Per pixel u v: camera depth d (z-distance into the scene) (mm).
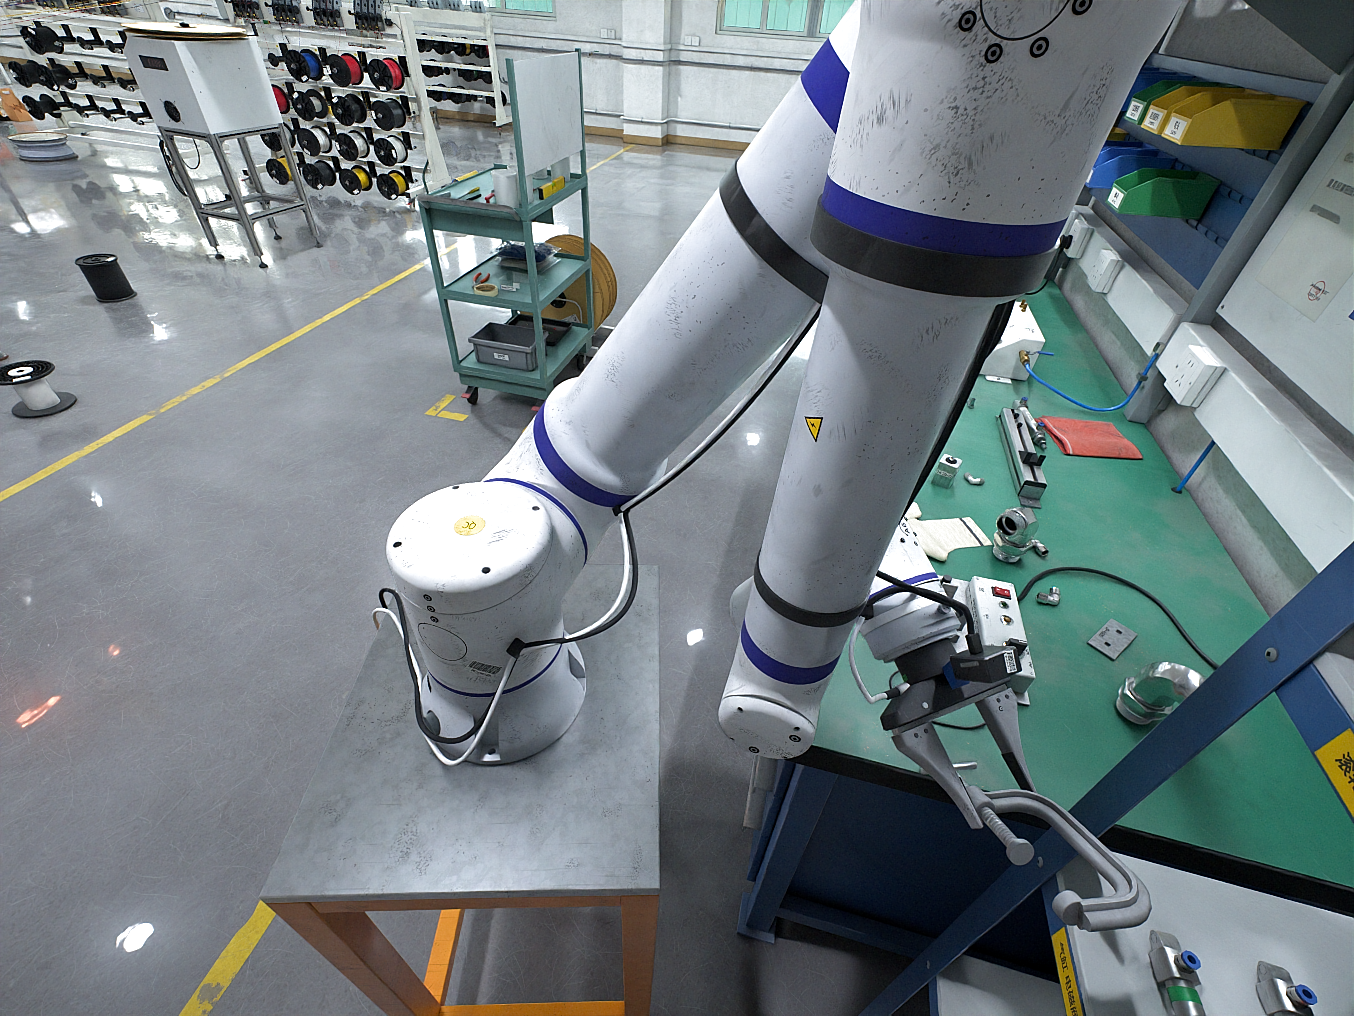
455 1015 1031
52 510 2205
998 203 283
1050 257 317
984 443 1333
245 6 4844
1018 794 580
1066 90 256
